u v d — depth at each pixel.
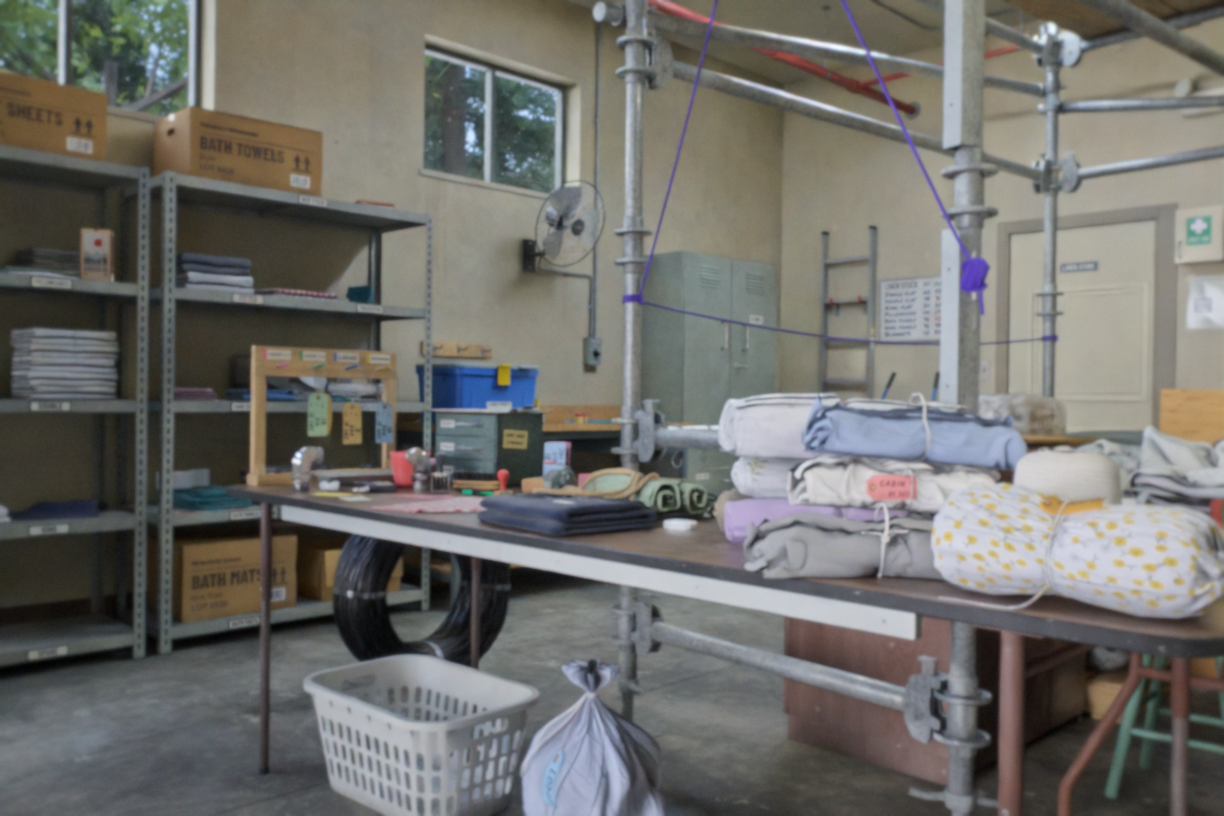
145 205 3.800
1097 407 5.909
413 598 4.666
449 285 5.366
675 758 2.830
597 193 6.088
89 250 3.782
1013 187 6.257
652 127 6.464
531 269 5.758
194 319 4.414
